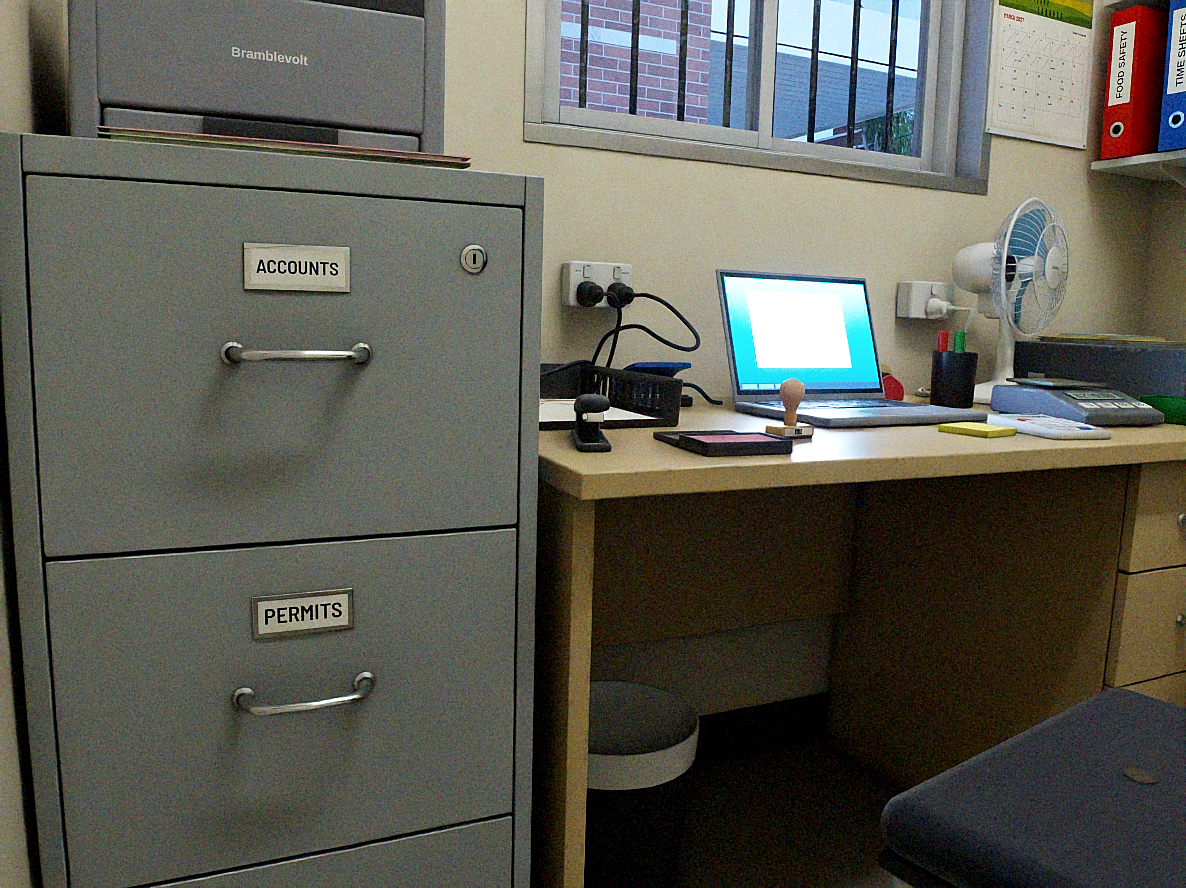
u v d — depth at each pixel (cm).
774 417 137.0
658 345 165.0
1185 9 179.1
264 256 77.3
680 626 168.0
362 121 103.3
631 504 160.1
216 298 76.4
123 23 92.0
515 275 87.1
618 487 88.2
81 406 73.2
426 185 82.4
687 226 164.1
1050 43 194.2
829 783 174.7
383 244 81.6
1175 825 73.2
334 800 86.9
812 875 145.0
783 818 161.9
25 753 78.6
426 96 106.0
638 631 164.4
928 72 195.3
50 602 74.2
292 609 82.5
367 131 105.4
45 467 72.7
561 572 94.4
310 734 85.0
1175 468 129.6
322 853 87.3
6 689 72.1
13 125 82.8
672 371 154.1
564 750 95.2
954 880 72.0
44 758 75.6
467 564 89.2
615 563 160.4
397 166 81.1
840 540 181.2
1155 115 194.4
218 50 96.1
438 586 88.3
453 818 92.4
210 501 78.5
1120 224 212.4
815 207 175.1
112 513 75.3
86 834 77.8
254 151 76.1
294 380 80.0
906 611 169.5
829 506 178.8
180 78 94.9
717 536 168.7
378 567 85.5
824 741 192.3
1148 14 189.2
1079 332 211.4
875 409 140.2
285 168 77.2
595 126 162.0
